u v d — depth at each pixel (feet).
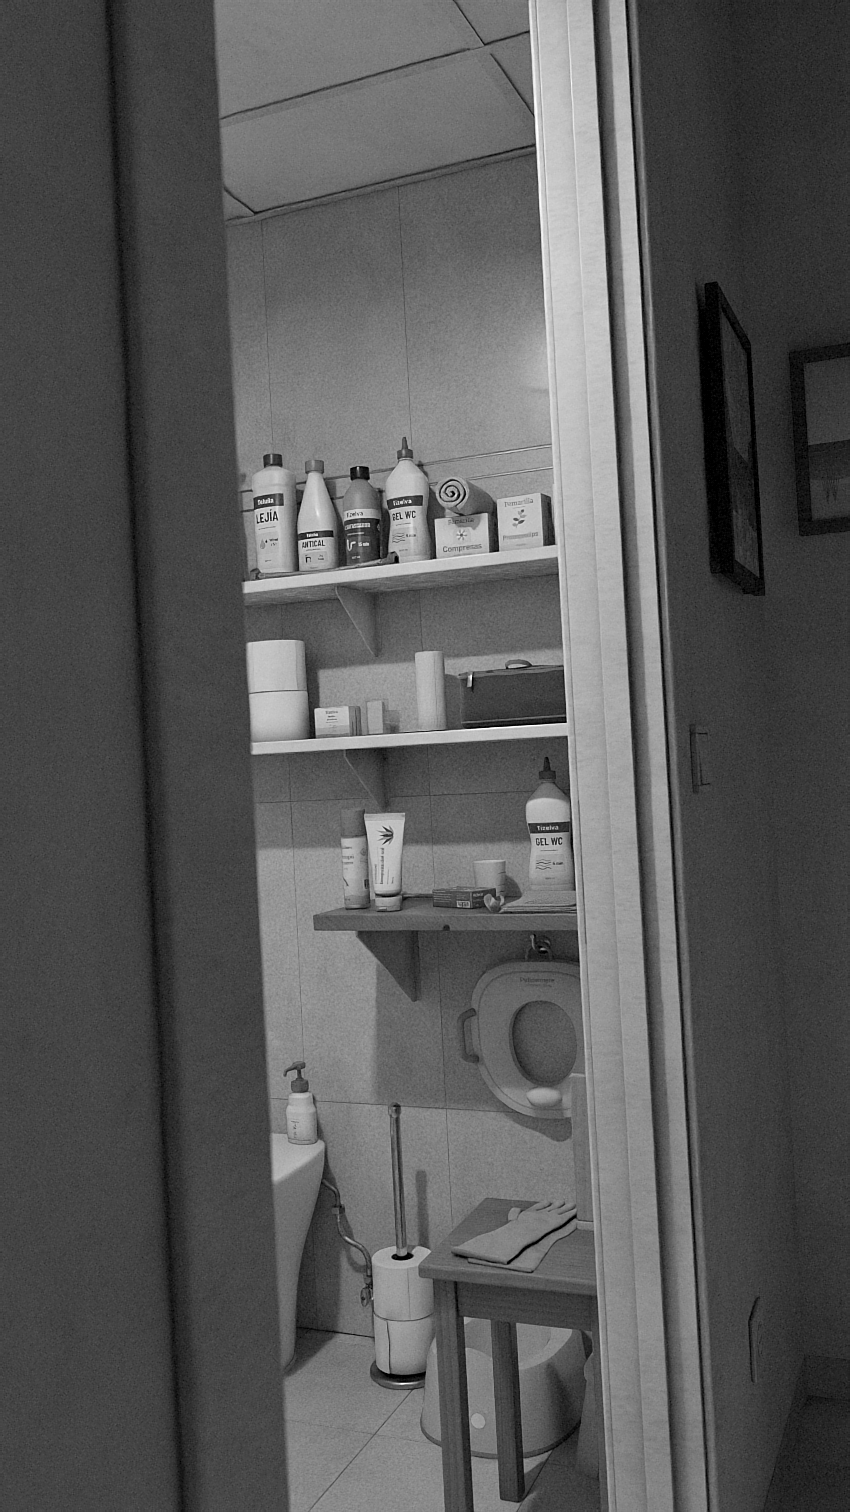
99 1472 1.589
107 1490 1.601
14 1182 1.478
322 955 8.442
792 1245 7.100
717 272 6.481
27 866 1.526
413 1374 7.678
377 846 7.482
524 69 6.916
